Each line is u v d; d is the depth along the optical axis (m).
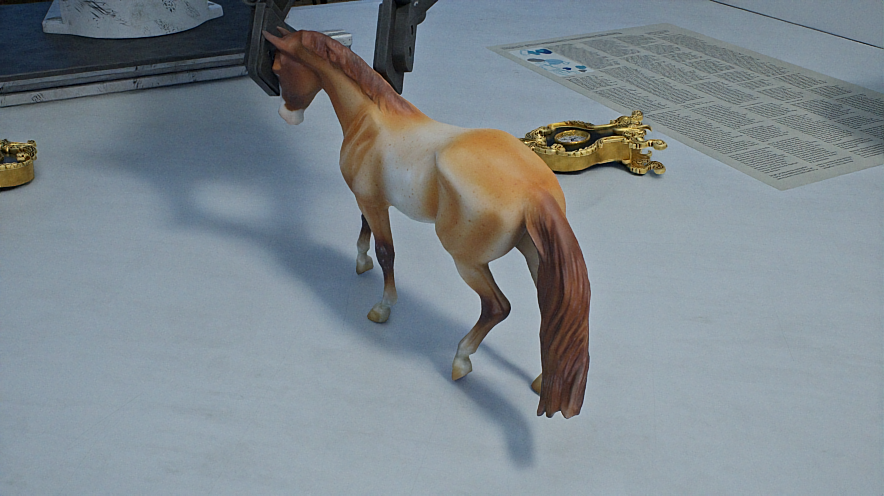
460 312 0.466
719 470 0.360
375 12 1.098
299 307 0.469
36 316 0.457
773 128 0.733
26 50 0.788
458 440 0.374
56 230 0.546
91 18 0.825
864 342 0.446
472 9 1.122
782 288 0.494
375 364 0.423
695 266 0.516
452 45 0.960
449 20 1.065
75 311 0.462
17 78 0.725
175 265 0.508
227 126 0.719
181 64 0.810
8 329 0.446
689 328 0.456
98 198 0.589
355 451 0.367
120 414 0.386
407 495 0.344
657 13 1.116
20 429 0.376
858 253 0.534
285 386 0.406
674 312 0.469
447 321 0.458
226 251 0.524
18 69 0.735
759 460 0.366
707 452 0.370
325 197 0.596
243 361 0.424
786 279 0.503
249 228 0.552
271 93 0.440
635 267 0.514
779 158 0.672
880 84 0.851
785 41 0.997
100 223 0.555
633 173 0.642
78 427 0.378
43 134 0.696
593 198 0.601
